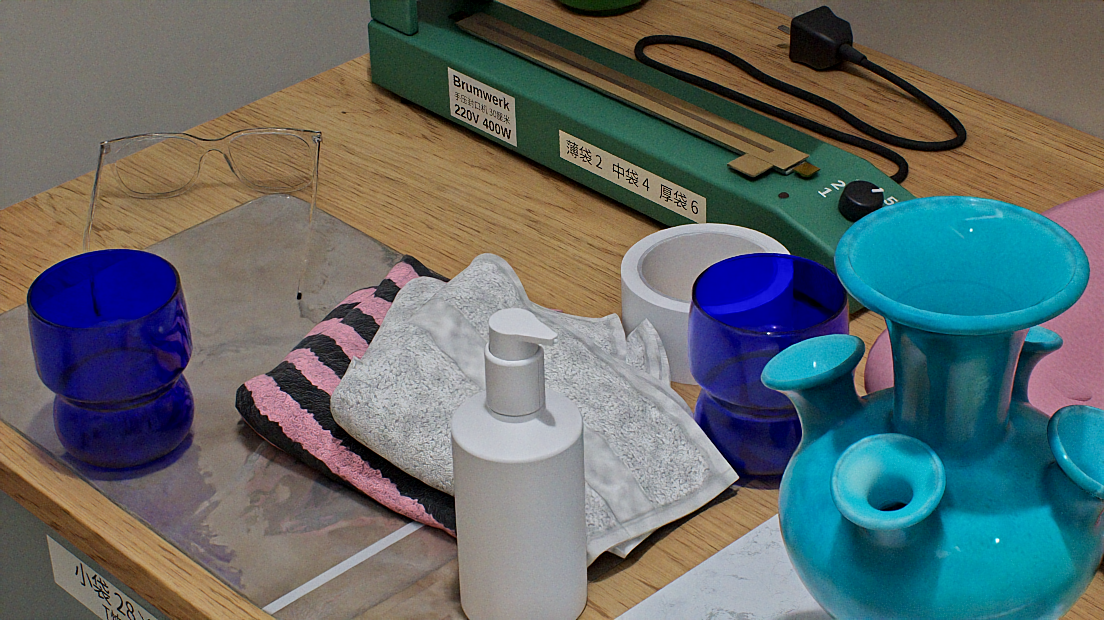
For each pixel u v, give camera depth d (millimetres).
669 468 1290
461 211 1566
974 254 1053
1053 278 1017
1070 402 1296
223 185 1606
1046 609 1039
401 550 1269
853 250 1029
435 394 1277
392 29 1669
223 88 1924
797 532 1064
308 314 1467
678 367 1386
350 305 1435
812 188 1463
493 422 1158
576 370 1313
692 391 1384
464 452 1157
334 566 1259
